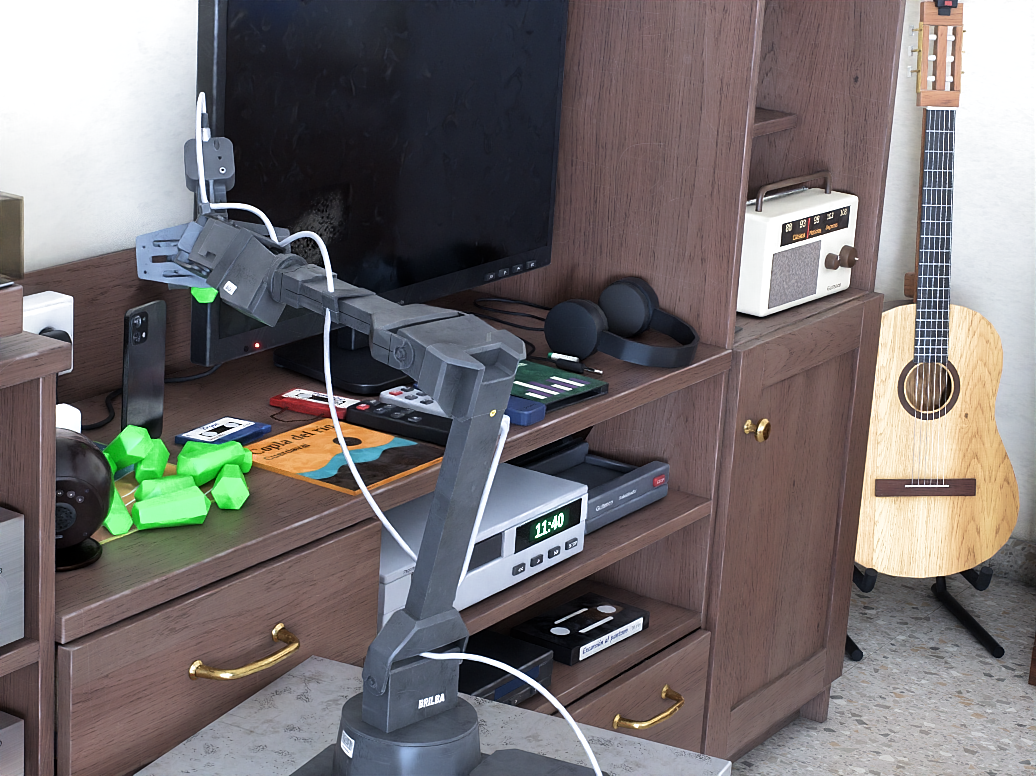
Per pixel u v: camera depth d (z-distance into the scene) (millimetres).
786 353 3294
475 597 2785
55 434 2086
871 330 3530
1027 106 4229
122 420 2578
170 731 2288
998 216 4304
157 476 2469
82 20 2660
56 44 2634
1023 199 4270
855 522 3636
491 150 3095
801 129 3543
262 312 2108
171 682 2273
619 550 3036
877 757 3636
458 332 1981
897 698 3859
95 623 2171
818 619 3615
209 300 2357
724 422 3215
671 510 3182
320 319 2857
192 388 2836
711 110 3109
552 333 3065
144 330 2575
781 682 3526
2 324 2008
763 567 3401
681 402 3231
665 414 3249
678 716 3248
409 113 2921
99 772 2210
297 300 2076
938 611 4247
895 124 4380
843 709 3803
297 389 2829
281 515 2427
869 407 3586
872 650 4050
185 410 2750
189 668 2292
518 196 3175
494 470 2051
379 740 2047
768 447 3329
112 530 2332
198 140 2193
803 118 3537
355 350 2985
